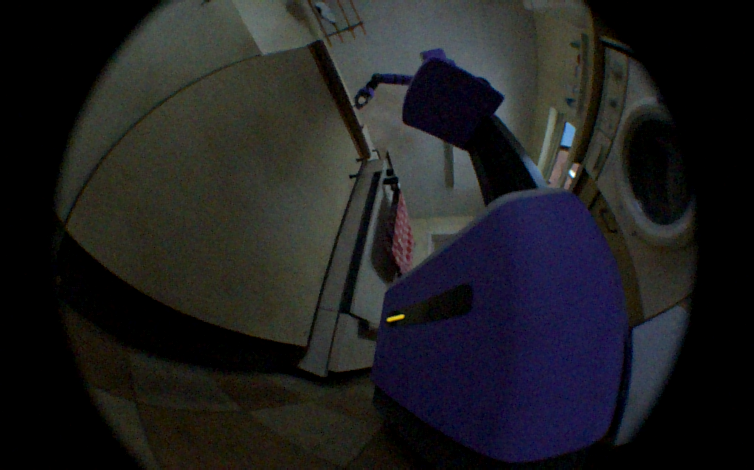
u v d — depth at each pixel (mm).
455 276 134
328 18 681
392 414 151
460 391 82
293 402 231
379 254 676
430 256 194
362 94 818
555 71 568
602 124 216
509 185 360
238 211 265
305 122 412
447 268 148
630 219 186
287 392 268
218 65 202
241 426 103
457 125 543
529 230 81
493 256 99
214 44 150
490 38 752
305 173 435
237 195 260
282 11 489
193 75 155
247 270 284
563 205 73
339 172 597
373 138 2172
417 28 887
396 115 1838
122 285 86
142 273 105
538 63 715
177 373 119
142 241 107
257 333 287
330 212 551
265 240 326
